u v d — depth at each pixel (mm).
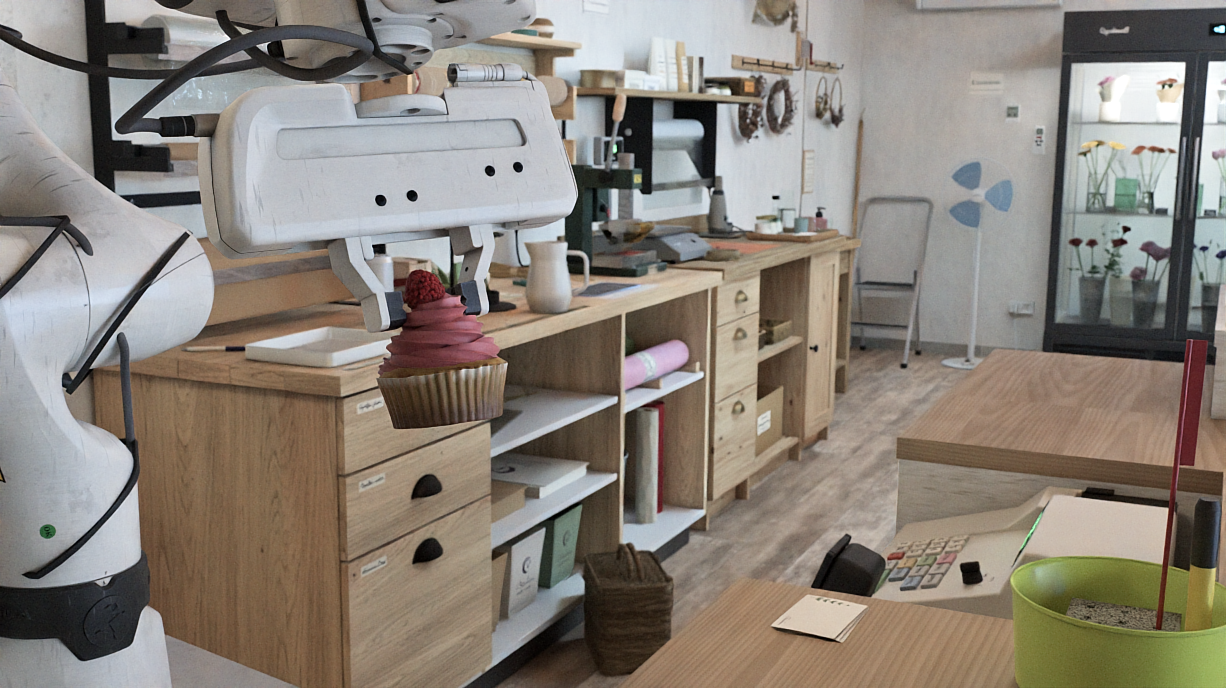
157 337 948
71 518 898
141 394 2661
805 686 976
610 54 4830
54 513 892
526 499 3413
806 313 5324
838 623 1091
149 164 2617
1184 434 926
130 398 954
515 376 3775
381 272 3019
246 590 2620
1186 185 6682
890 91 7957
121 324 914
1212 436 1789
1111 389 2106
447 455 2801
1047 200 7670
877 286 7798
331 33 613
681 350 4189
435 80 3558
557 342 3701
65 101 2608
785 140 6780
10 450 872
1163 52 6608
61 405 884
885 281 8143
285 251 644
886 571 1536
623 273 4036
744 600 1152
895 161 8007
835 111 7574
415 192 663
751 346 4699
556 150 722
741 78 5538
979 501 1734
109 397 2700
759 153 6426
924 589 1446
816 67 7115
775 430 5295
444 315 658
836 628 1081
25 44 830
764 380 5440
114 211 937
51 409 874
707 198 5838
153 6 2797
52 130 2585
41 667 906
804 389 5376
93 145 2671
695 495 4320
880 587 1494
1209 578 926
